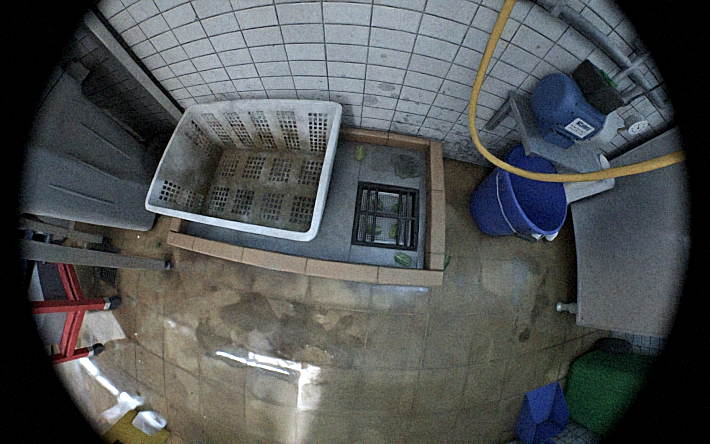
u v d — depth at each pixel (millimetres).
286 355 540
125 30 205
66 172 219
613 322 305
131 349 469
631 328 237
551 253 658
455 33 285
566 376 498
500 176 470
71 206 245
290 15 284
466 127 557
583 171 325
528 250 659
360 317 585
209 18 258
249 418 459
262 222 597
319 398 504
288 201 617
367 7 266
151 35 249
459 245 655
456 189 710
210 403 458
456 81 403
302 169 647
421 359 551
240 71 423
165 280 571
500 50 286
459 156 720
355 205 639
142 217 533
